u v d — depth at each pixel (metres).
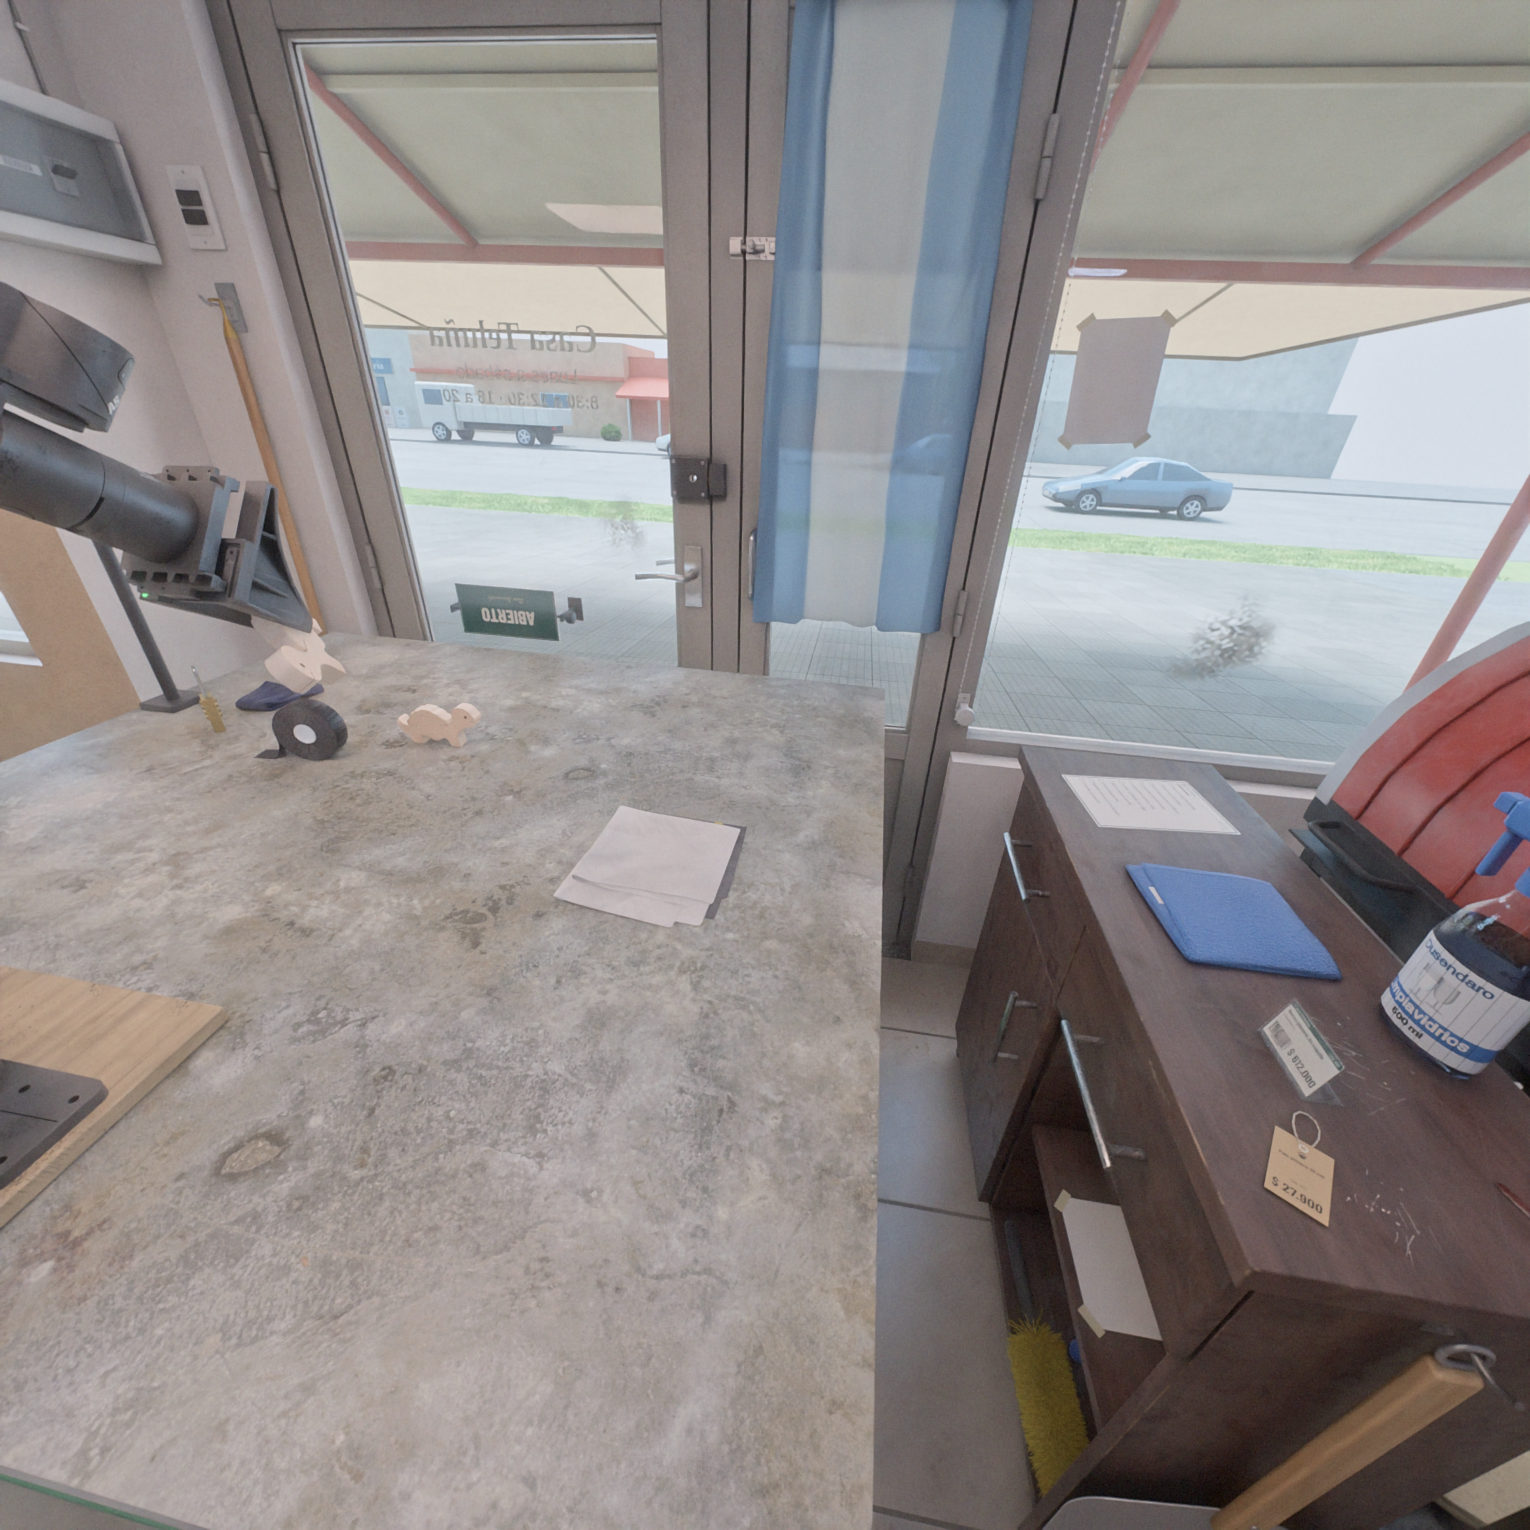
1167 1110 0.564
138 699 1.281
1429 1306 0.433
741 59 0.985
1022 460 1.193
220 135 1.089
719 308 1.146
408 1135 0.435
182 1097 0.451
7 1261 0.364
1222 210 2.807
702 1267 0.376
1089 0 0.904
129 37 1.040
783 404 1.176
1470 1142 0.529
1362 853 0.831
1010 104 0.939
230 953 0.566
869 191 1.031
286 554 1.452
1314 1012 0.641
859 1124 0.455
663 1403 0.324
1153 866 0.825
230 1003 0.521
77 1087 0.429
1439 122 2.268
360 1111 0.448
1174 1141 0.574
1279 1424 0.580
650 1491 0.298
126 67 1.060
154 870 0.657
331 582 1.470
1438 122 2.268
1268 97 2.226
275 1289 0.358
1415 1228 0.470
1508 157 2.311
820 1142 0.443
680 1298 0.362
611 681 1.150
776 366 1.139
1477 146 2.356
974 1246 1.171
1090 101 0.952
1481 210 2.676
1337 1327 0.489
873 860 0.724
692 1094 0.469
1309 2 1.895
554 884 0.665
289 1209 0.393
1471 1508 0.789
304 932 0.592
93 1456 0.300
